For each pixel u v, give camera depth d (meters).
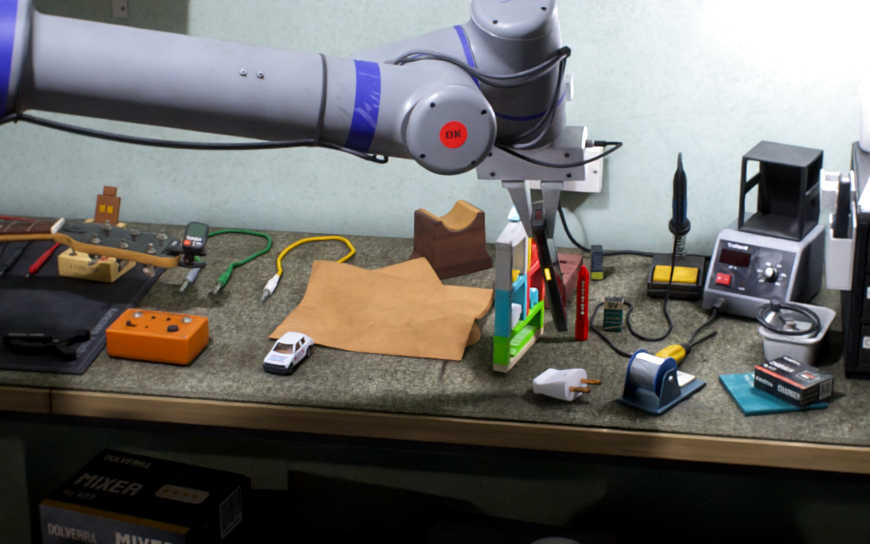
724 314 2.801
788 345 2.617
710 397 2.552
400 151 2.116
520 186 2.433
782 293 2.746
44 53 1.997
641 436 2.466
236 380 2.601
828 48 2.865
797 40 2.868
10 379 2.605
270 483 3.287
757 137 2.932
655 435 2.463
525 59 2.234
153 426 2.623
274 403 2.542
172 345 2.627
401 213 3.069
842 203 2.543
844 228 2.555
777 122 2.918
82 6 3.027
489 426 2.495
